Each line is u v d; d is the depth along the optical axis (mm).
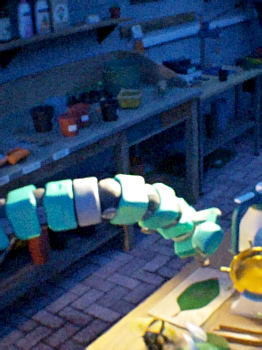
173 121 3723
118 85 3736
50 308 3058
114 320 2929
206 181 4561
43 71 3600
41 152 2843
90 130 3132
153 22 4477
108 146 3219
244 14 5735
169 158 5088
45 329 2882
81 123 3189
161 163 4984
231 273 1394
